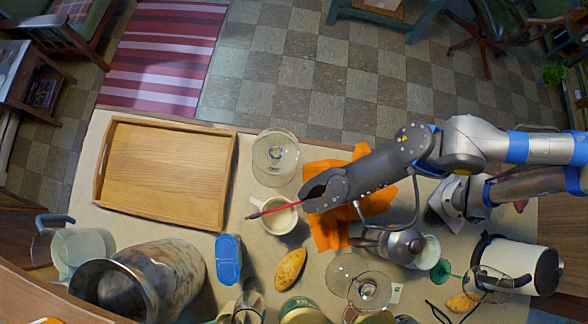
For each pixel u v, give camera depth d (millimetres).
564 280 960
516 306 572
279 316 528
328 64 1741
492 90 1795
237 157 649
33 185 1426
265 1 1853
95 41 1424
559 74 1585
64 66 1657
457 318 566
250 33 1772
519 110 1773
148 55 1693
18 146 1482
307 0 1875
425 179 659
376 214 631
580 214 990
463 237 624
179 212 601
